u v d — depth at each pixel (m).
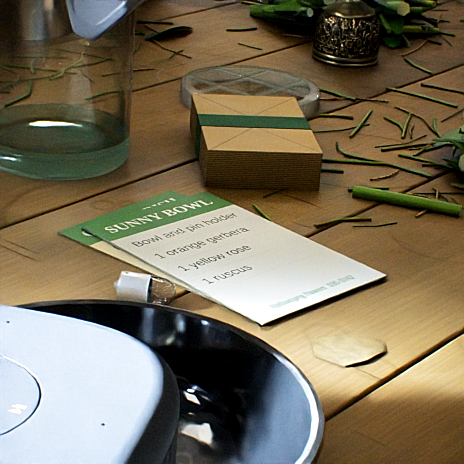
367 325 0.706
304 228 0.819
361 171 0.918
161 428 0.316
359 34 1.137
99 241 0.775
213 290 0.724
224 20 1.260
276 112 0.938
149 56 1.132
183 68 1.108
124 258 0.757
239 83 1.082
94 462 0.297
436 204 0.855
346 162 0.929
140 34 1.193
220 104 0.945
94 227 0.789
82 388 0.325
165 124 0.976
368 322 0.709
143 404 0.320
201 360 0.569
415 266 0.780
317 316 0.711
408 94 1.088
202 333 0.568
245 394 0.555
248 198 0.857
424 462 0.590
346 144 0.966
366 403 0.632
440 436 0.611
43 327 0.352
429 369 0.668
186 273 0.741
